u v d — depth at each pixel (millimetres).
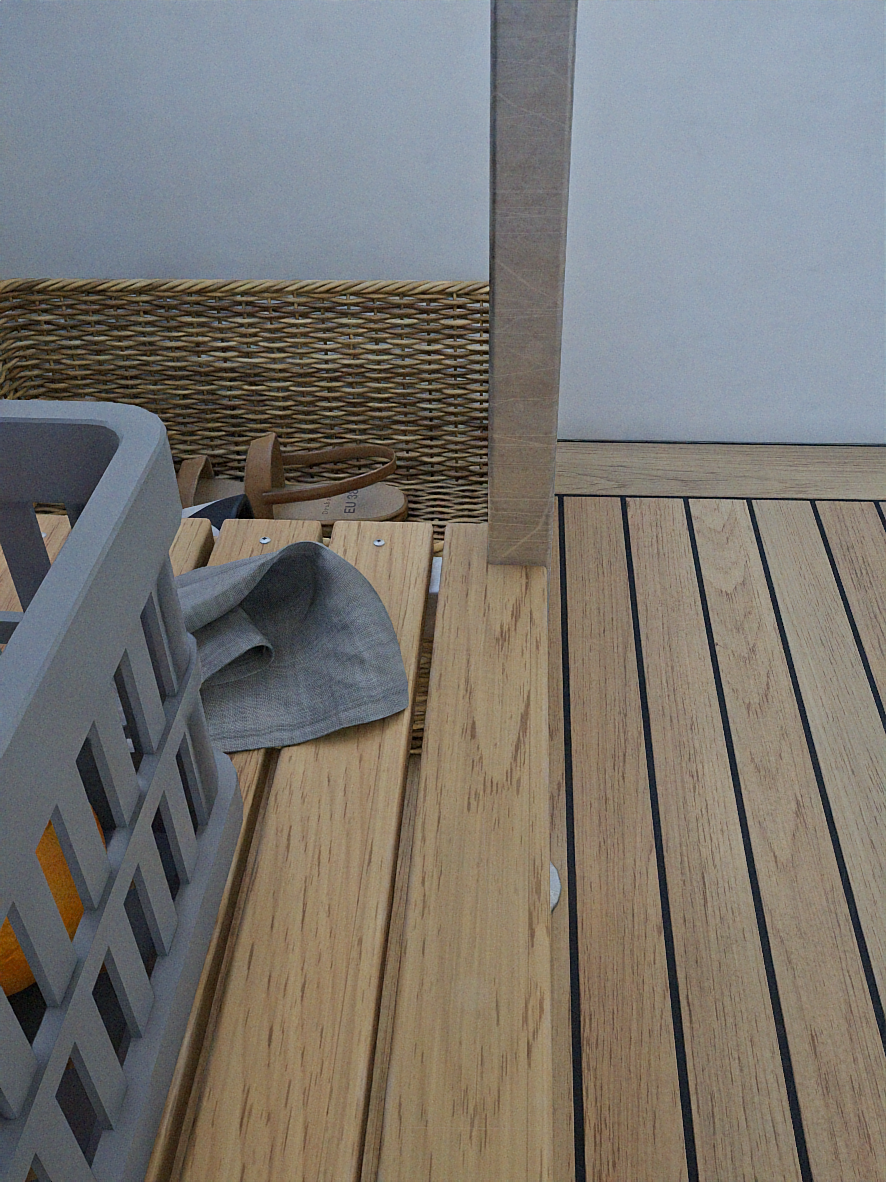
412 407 1118
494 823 415
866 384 1071
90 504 280
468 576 528
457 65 914
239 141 964
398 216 996
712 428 1112
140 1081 309
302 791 429
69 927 331
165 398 1029
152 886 322
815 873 720
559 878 717
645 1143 591
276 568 504
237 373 1011
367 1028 354
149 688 314
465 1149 324
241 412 1032
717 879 718
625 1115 603
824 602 927
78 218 1016
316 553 481
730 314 1035
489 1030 352
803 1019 643
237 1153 324
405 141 955
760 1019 643
